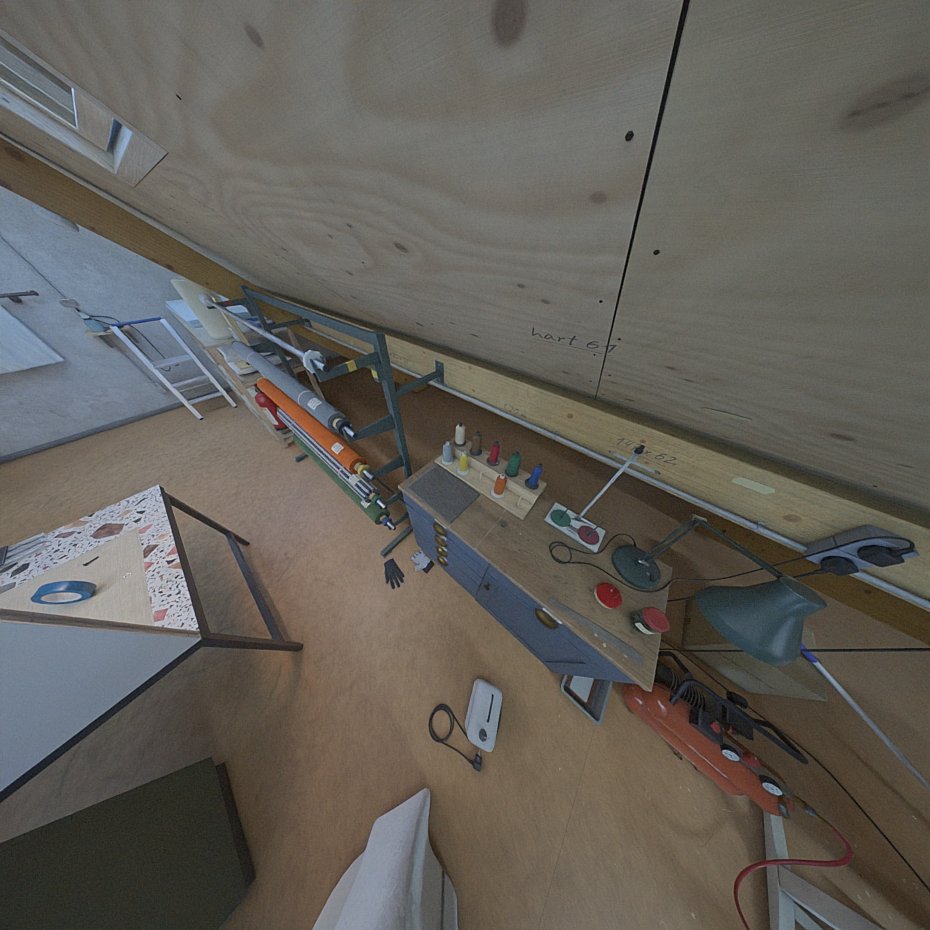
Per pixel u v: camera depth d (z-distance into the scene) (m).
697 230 0.183
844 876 0.838
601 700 1.137
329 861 0.855
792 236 0.160
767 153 0.131
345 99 0.207
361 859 0.821
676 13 0.104
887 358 0.210
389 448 2.534
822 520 0.542
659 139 0.145
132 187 0.800
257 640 1.003
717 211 0.166
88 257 2.132
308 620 1.403
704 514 1.864
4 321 1.935
